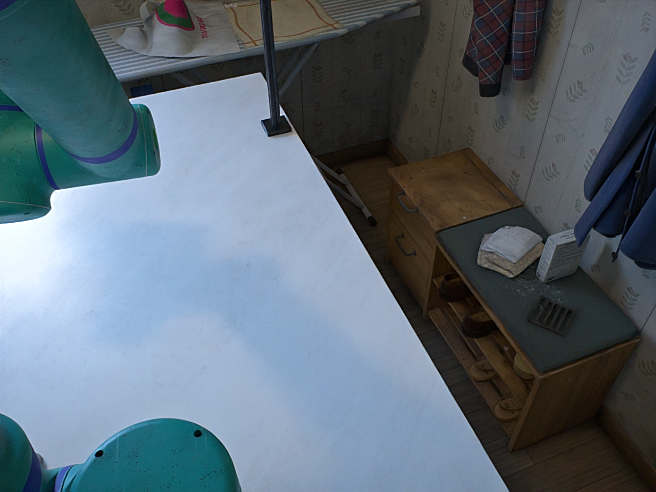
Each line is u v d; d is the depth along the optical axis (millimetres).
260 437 915
